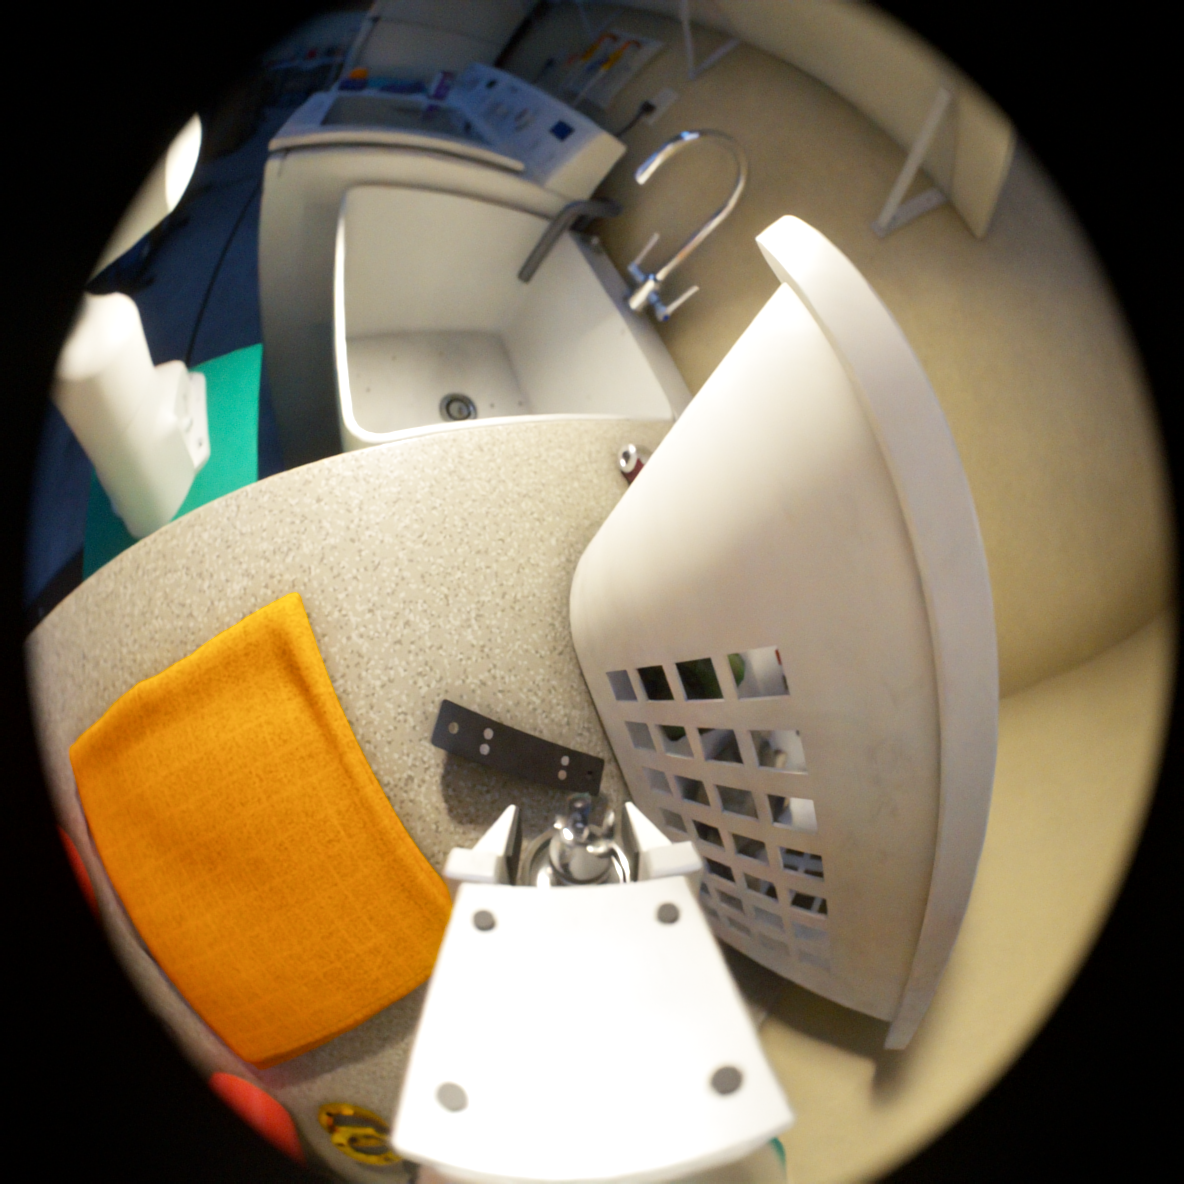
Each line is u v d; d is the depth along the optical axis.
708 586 0.136
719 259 0.452
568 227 0.548
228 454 0.215
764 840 0.143
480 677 0.215
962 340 0.215
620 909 0.061
